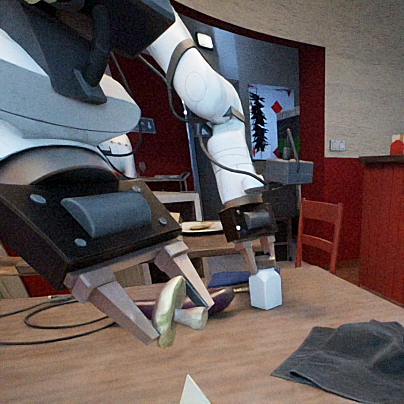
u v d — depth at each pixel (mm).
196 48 574
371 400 420
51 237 229
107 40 207
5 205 225
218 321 641
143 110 4630
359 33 3154
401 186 2304
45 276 247
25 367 491
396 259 2487
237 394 433
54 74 218
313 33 2988
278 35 2880
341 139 3423
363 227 2761
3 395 433
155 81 4592
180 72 575
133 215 269
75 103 234
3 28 217
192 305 626
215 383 456
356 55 3201
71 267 235
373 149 3615
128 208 265
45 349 540
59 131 241
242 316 663
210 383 456
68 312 678
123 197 265
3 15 212
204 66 565
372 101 3420
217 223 1642
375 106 3453
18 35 214
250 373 478
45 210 235
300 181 573
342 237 3834
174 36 573
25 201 231
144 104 4615
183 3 2601
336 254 1656
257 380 462
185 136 5174
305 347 544
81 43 220
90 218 241
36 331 599
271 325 626
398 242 2435
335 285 844
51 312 678
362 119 3442
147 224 285
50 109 229
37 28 208
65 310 688
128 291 795
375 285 2765
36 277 2743
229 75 5150
